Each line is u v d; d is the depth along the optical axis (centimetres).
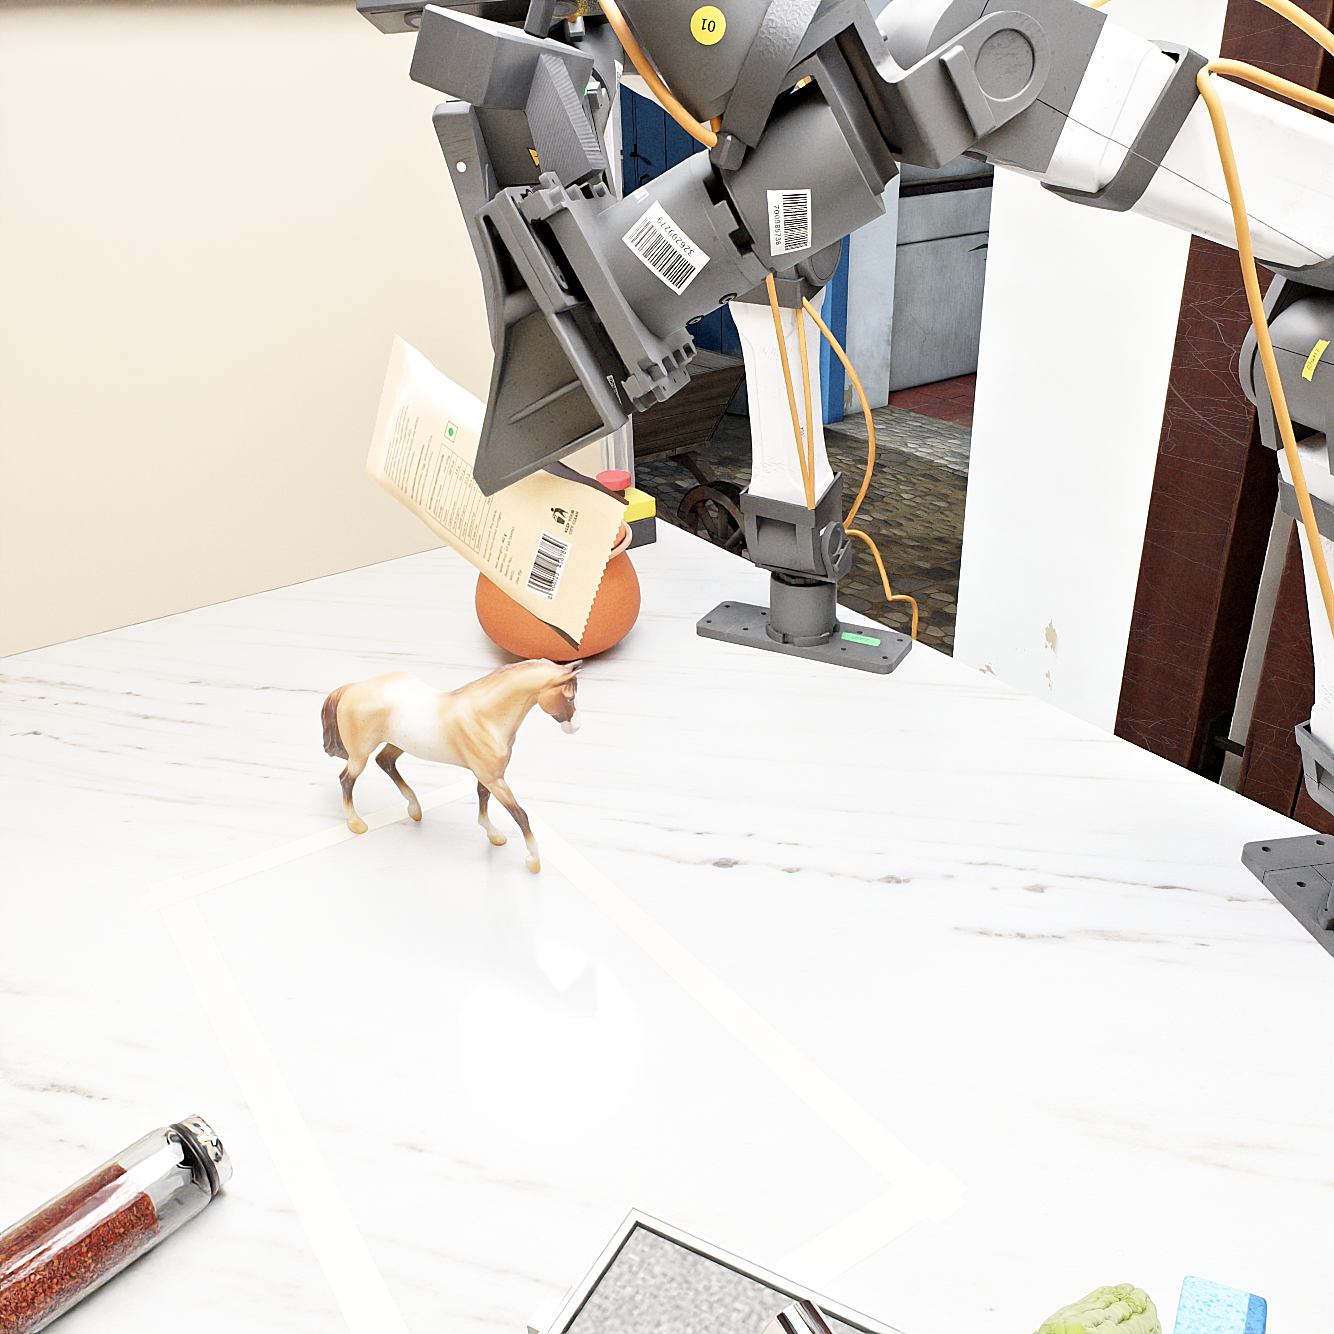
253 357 122.3
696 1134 64.4
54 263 109.5
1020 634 193.8
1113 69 46.2
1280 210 51.1
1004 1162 62.2
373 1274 57.6
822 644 113.8
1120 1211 59.4
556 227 48.1
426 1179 62.3
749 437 491.8
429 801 93.8
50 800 95.6
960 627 204.4
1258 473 147.4
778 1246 58.3
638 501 138.0
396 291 128.1
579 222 48.1
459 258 130.7
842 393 502.9
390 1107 66.7
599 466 150.5
